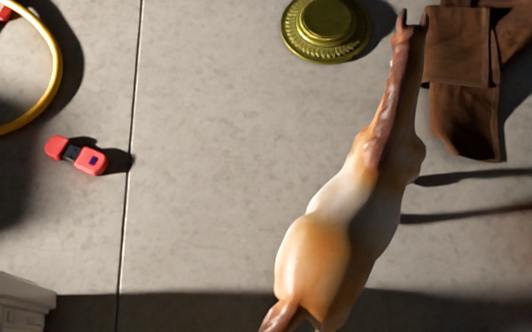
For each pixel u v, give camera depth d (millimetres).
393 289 445
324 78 521
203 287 447
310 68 525
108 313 439
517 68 523
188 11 552
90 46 537
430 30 528
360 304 440
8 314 359
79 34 542
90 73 525
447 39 523
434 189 477
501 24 531
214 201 475
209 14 550
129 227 466
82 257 457
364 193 344
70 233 465
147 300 443
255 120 504
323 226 331
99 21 548
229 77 522
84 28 545
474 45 520
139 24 547
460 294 443
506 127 499
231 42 537
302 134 498
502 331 431
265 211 471
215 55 531
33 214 472
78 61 530
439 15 534
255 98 513
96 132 501
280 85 518
